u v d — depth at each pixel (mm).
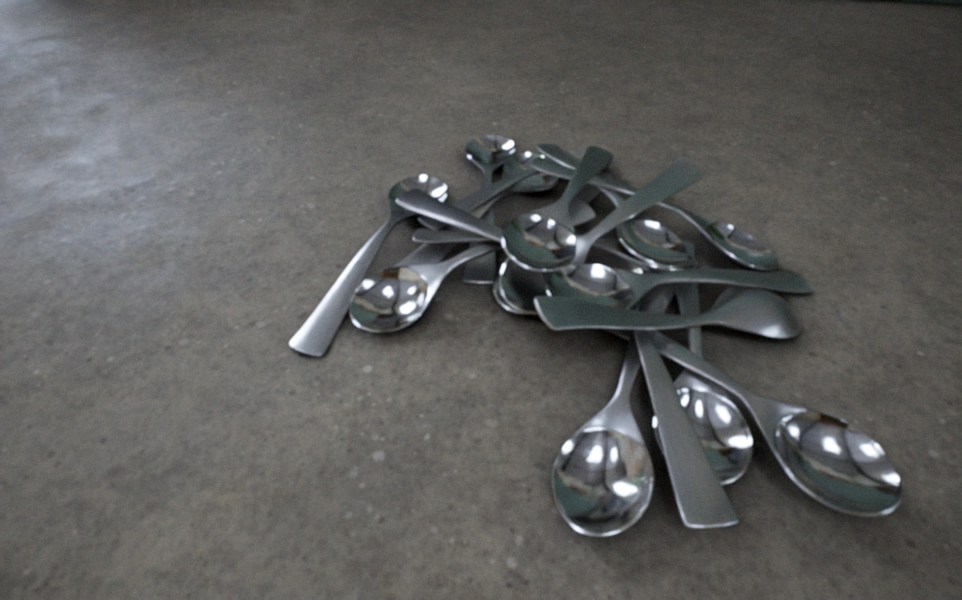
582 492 240
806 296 332
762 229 382
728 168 443
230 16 756
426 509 237
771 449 257
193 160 464
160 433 267
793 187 421
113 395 284
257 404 279
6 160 468
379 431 267
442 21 727
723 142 474
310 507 239
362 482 247
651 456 255
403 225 391
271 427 269
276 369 296
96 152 476
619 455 247
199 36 696
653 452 256
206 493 244
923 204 402
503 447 259
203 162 461
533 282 324
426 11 760
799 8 747
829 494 227
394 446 260
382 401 280
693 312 303
